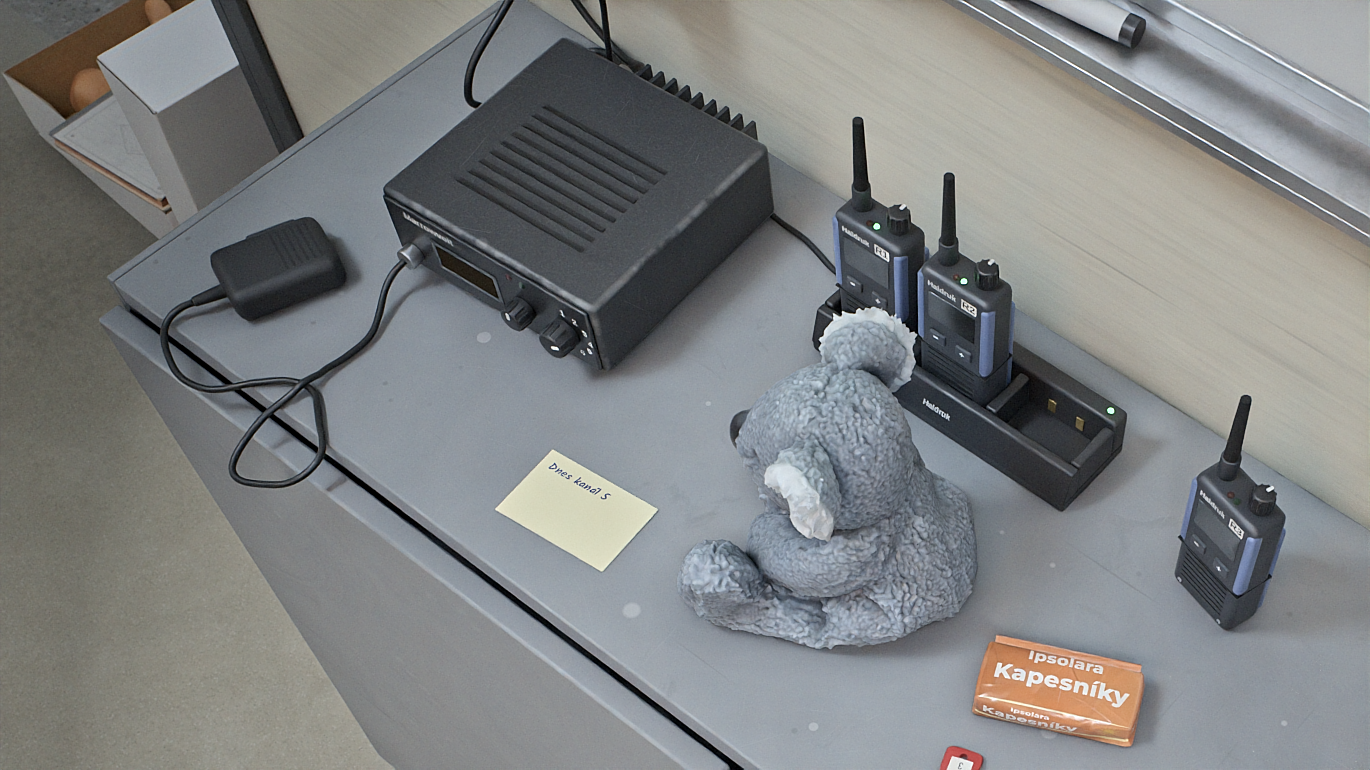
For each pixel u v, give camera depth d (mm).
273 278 1206
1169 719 1102
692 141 1217
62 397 2160
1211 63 965
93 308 2227
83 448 2125
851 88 1209
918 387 1184
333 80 1756
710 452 1185
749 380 1215
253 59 1817
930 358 1171
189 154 1957
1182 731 1099
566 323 1168
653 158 1208
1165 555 1161
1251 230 1053
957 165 1194
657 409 1200
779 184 1303
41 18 2467
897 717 1095
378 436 1180
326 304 1231
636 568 1139
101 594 2030
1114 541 1164
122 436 2136
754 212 1250
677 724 1506
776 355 1226
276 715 1966
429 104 1326
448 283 1245
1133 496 1182
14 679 1974
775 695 1099
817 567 1051
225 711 1966
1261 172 927
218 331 1216
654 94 1237
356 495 1185
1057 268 1206
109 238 2283
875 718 1094
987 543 1159
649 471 1175
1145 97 942
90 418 2147
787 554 1066
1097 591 1145
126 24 2358
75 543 2061
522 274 1161
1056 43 956
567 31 1369
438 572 1159
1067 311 1235
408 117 1319
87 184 2325
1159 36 973
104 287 2244
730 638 1117
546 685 1175
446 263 1207
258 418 1181
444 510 1154
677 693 1097
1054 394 1175
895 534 1057
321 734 1957
